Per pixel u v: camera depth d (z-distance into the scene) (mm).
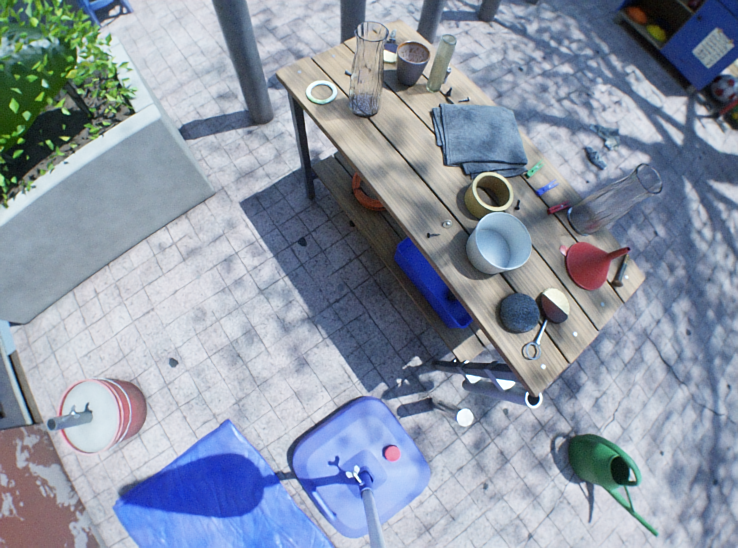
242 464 1077
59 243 994
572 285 645
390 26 833
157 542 984
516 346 605
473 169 691
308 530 1023
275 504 1041
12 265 906
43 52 654
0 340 1139
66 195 871
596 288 638
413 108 750
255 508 1044
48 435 1058
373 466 990
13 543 661
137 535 985
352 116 734
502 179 650
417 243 659
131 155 930
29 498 814
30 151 913
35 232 885
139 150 935
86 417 901
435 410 1128
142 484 1043
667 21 1878
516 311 588
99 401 952
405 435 1069
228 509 1041
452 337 1073
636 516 914
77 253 1094
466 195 675
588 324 623
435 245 654
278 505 1039
